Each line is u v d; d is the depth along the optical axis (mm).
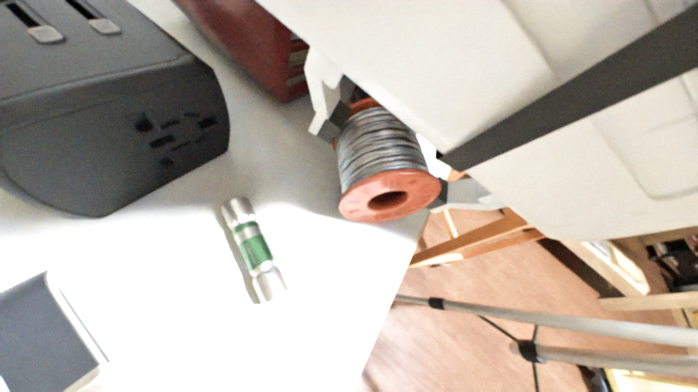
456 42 52
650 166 67
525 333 1072
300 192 129
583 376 1088
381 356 746
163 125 80
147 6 153
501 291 1151
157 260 86
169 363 74
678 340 240
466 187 125
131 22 73
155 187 94
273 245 107
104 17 70
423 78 61
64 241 78
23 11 61
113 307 75
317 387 87
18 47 54
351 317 105
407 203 122
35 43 57
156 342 75
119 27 70
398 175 90
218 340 81
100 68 61
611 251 1398
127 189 84
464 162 82
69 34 62
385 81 65
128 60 65
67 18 64
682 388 823
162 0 163
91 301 73
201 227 98
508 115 63
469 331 945
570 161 70
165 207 96
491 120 66
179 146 91
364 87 70
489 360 914
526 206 94
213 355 79
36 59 55
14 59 52
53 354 59
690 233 1366
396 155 100
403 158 98
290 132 150
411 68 60
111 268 79
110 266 80
